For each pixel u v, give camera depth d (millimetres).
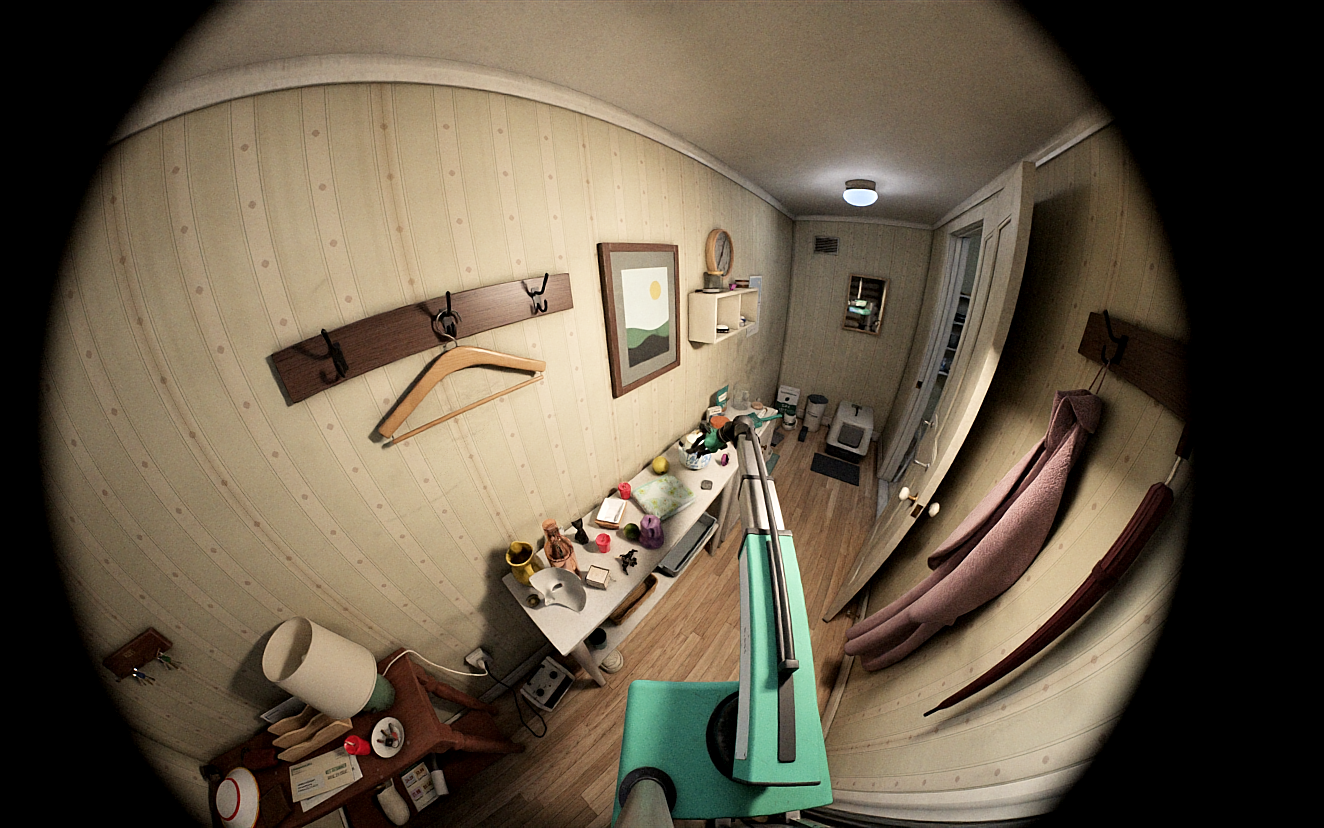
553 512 968
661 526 1003
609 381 983
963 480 655
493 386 677
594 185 680
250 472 304
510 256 597
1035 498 244
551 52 337
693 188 989
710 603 1406
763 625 339
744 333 1812
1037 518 237
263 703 271
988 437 554
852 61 261
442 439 613
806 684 252
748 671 301
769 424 1591
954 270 1058
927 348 1396
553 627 700
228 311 226
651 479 1233
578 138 585
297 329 330
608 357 944
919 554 798
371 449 492
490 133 440
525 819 537
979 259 611
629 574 843
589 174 654
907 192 915
